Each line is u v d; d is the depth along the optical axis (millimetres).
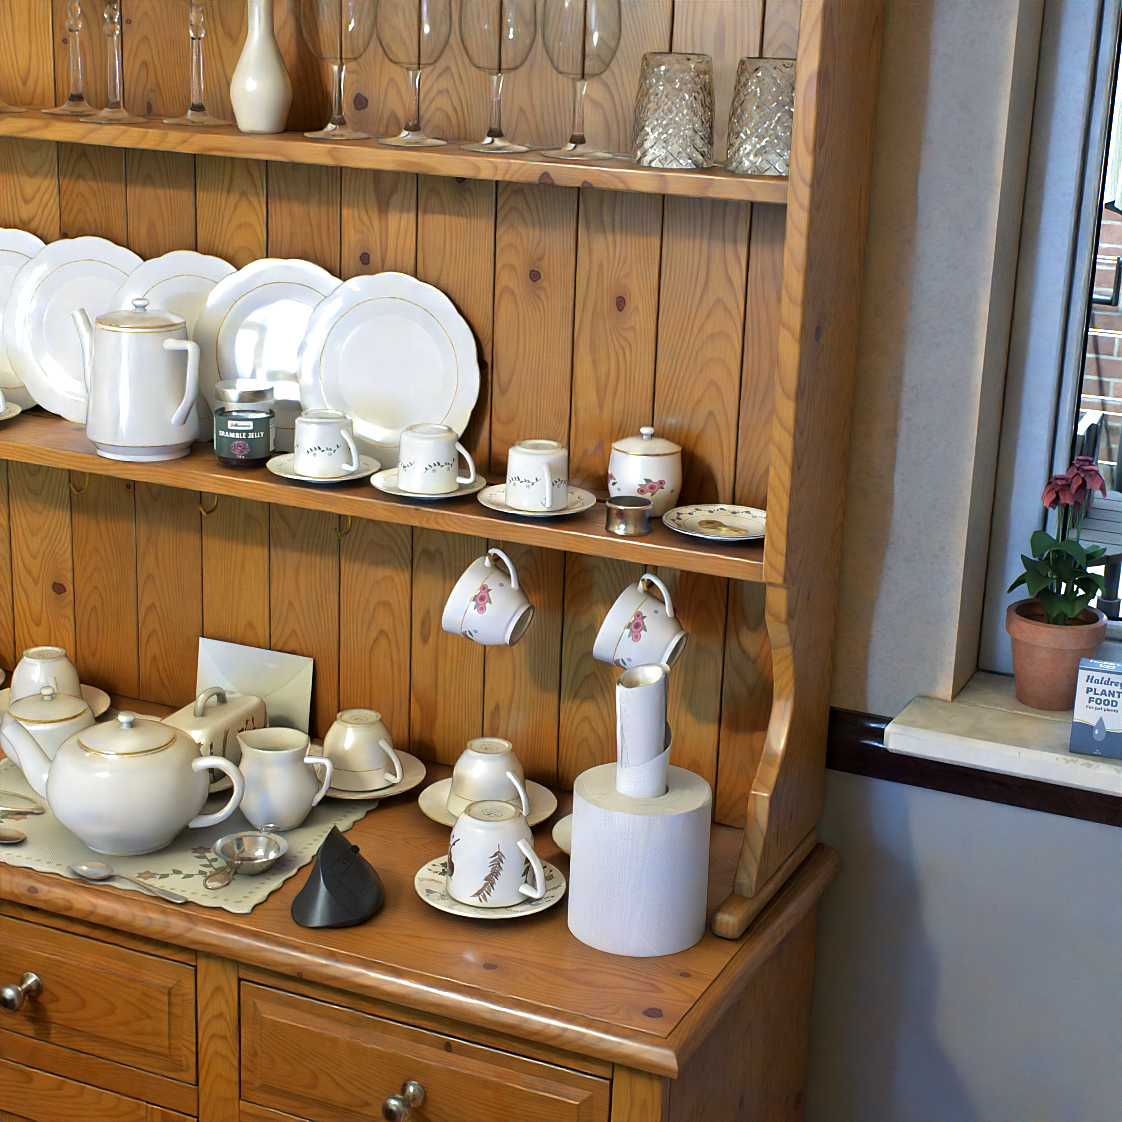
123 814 1957
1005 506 2055
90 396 2143
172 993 1935
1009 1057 2093
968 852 2056
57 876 1963
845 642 2056
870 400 1982
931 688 2029
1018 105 1894
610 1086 1754
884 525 2008
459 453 2151
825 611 1984
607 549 1927
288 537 2270
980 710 1997
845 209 1842
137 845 1991
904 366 1960
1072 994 2047
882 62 1897
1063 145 1945
